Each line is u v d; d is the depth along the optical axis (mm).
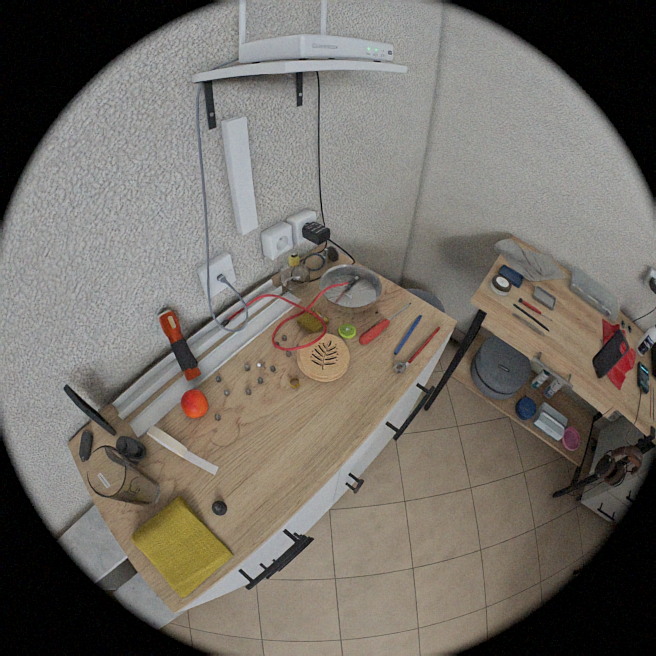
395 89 735
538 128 719
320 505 687
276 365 649
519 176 901
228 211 599
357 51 303
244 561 412
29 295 314
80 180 308
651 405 554
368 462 1001
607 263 804
